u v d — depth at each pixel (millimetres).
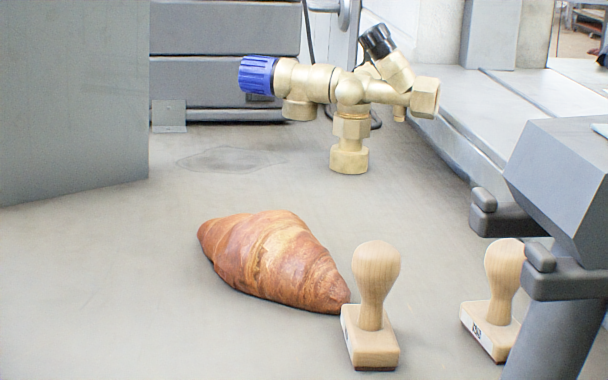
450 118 854
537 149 321
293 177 855
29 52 706
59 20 715
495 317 548
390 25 1200
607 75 1109
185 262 653
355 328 536
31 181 744
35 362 504
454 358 539
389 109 1140
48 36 713
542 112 884
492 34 1061
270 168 877
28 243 666
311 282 582
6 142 717
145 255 660
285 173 865
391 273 514
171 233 704
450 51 1094
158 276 627
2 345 519
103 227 706
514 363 335
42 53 714
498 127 813
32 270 622
